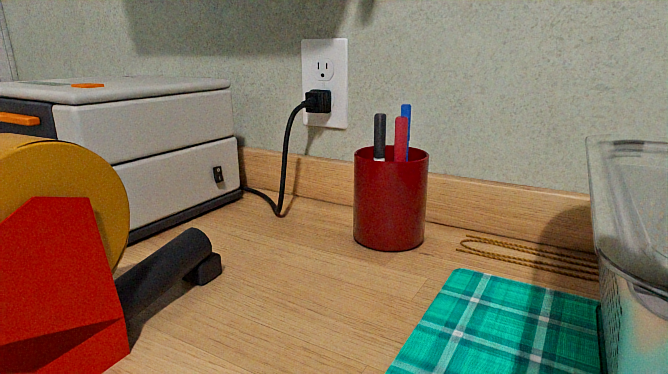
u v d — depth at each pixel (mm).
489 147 501
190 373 294
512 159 492
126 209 301
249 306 369
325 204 606
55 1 839
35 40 907
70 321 270
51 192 254
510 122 483
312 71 586
